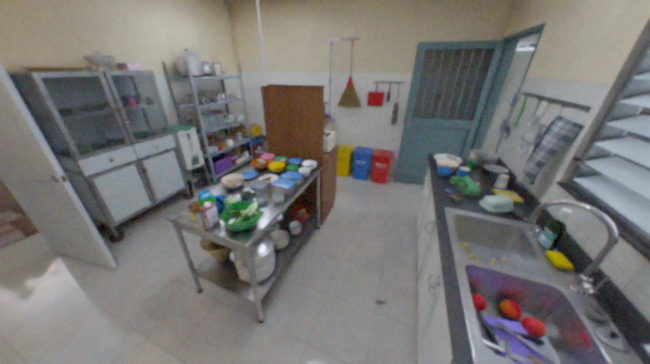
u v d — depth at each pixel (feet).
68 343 4.895
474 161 6.291
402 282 6.287
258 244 5.181
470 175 5.787
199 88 11.375
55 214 6.135
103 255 6.447
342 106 11.976
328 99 12.118
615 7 3.621
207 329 5.163
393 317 5.406
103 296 5.907
